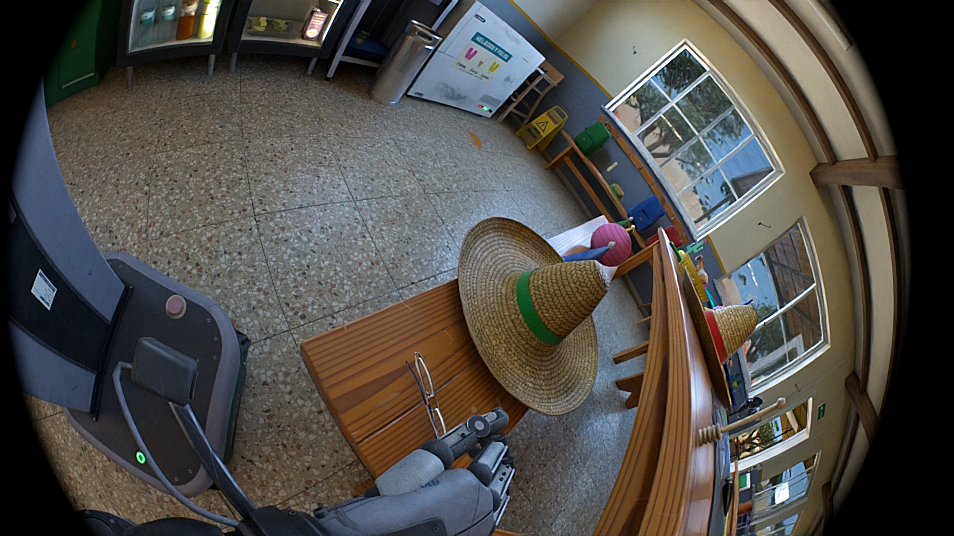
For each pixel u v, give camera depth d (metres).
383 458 0.266
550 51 2.617
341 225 0.929
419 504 0.080
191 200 0.580
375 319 0.360
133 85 0.413
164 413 0.212
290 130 0.973
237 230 0.665
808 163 0.905
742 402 1.787
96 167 0.281
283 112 0.991
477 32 1.420
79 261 0.096
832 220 0.753
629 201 2.577
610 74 2.274
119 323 0.202
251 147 0.811
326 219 0.900
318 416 0.583
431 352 0.387
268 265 0.692
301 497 0.431
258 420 0.478
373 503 0.077
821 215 0.887
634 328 2.309
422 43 1.207
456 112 2.161
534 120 2.774
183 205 0.554
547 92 2.834
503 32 1.497
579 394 0.511
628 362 1.864
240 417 0.451
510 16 1.971
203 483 0.200
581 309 0.464
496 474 0.124
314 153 1.002
